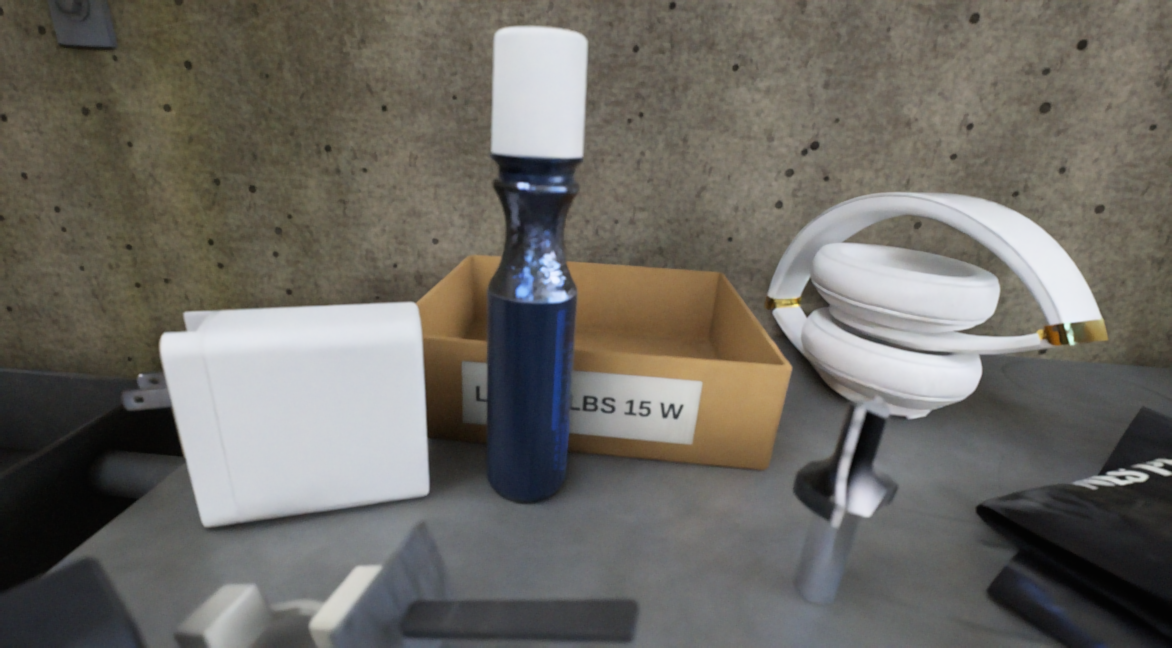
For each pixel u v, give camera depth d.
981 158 0.335
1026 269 0.218
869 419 0.148
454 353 0.226
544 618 0.122
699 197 0.360
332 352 0.171
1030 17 0.307
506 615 0.126
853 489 0.155
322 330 0.170
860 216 0.289
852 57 0.322
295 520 0.191
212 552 0.176
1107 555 0.168
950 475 0.237
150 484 0.275
